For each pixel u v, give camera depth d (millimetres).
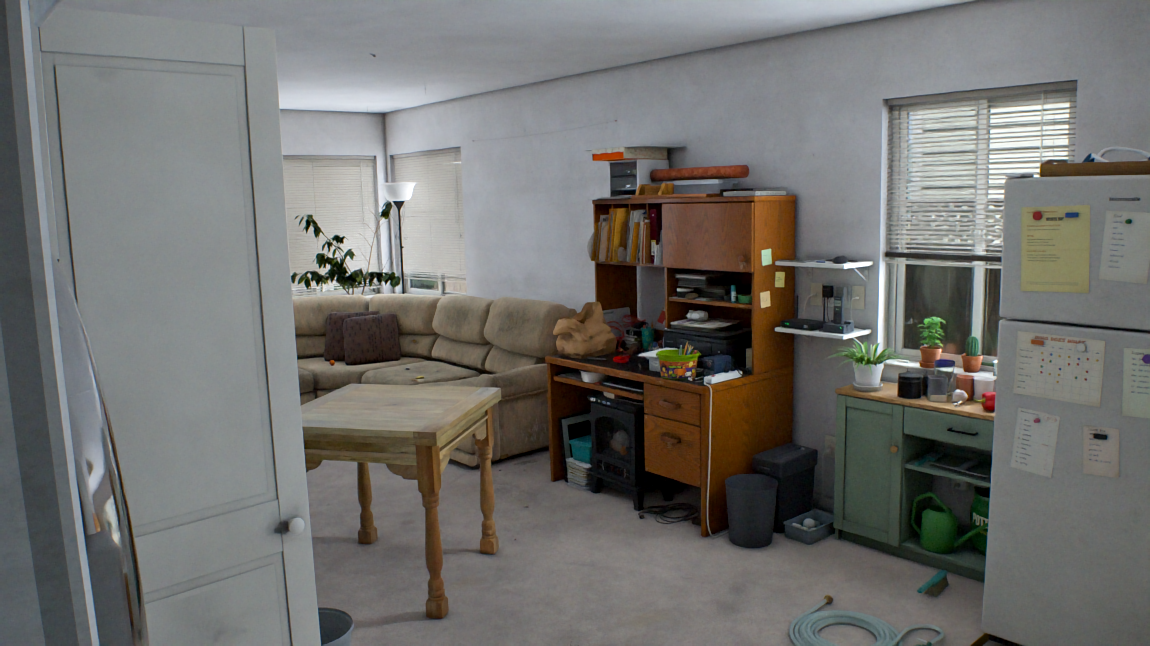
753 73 4457
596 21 3853
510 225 6244
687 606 3423
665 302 4647
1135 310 2553
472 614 3403
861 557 3827
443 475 5167
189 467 1695
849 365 4221
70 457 332
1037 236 2753
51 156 1475
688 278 4562
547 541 4125
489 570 3812
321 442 3385
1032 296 2788
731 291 4336
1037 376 2803
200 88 1646
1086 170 2713
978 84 3574
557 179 5778
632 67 5122
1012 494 2911
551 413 4935
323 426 3340
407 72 5198
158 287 1624
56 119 1475
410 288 7670
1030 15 3376
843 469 3942
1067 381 2731
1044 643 2874
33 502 323
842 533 4040
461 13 3606
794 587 3557
